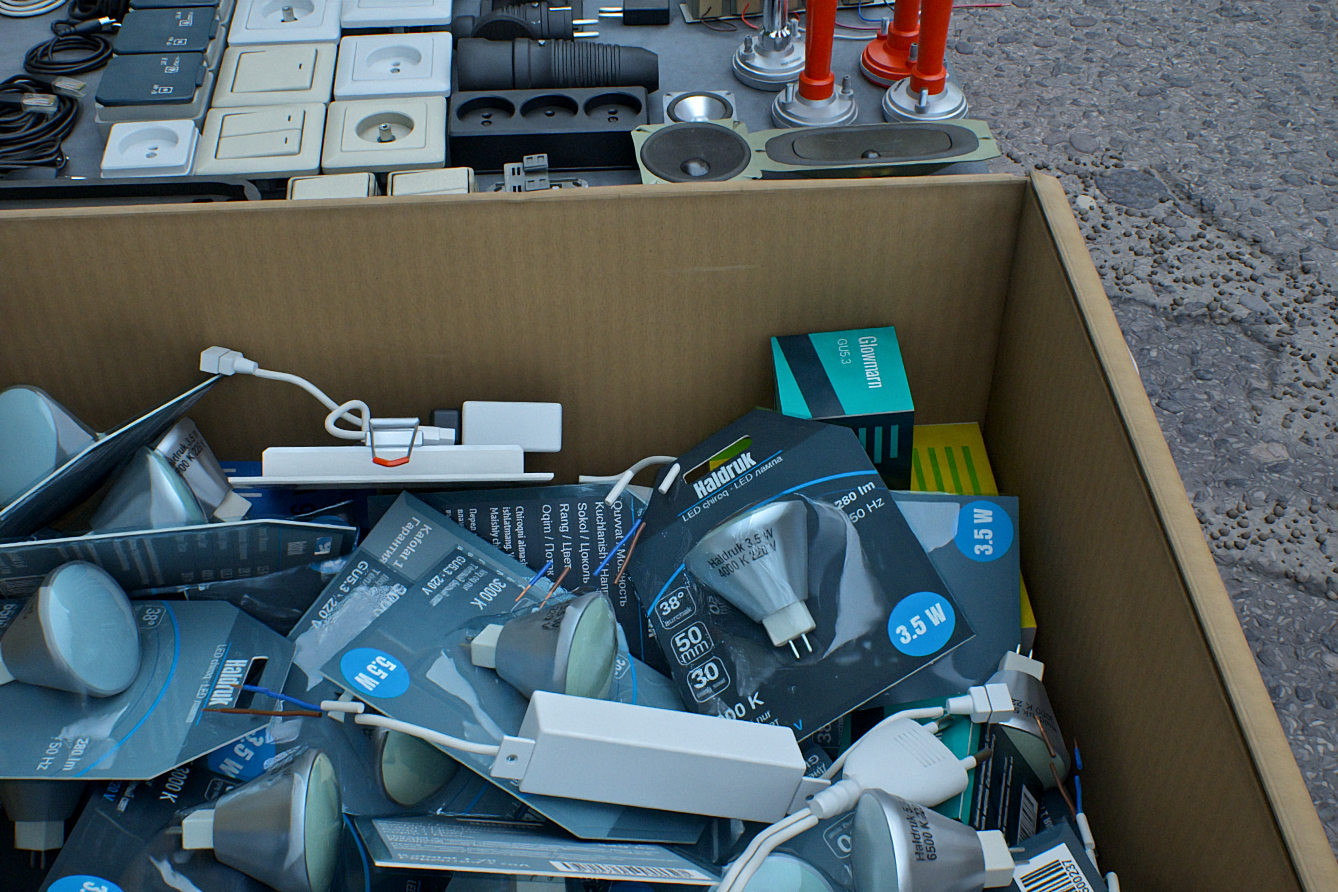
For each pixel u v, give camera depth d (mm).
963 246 672
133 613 602
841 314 694
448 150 1135
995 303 694
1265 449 915
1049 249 622
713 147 1084
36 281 657
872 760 545
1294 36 1249
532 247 660
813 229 662
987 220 664
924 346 708
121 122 1110
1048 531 639
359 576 643
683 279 676
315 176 1060
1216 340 985
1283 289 1022
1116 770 562
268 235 648
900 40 1181
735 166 1059
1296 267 1042
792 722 585
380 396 710
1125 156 1134
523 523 670
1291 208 1084
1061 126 1158
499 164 1108
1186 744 492
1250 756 448
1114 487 553
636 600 668
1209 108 1175
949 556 654
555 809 543
